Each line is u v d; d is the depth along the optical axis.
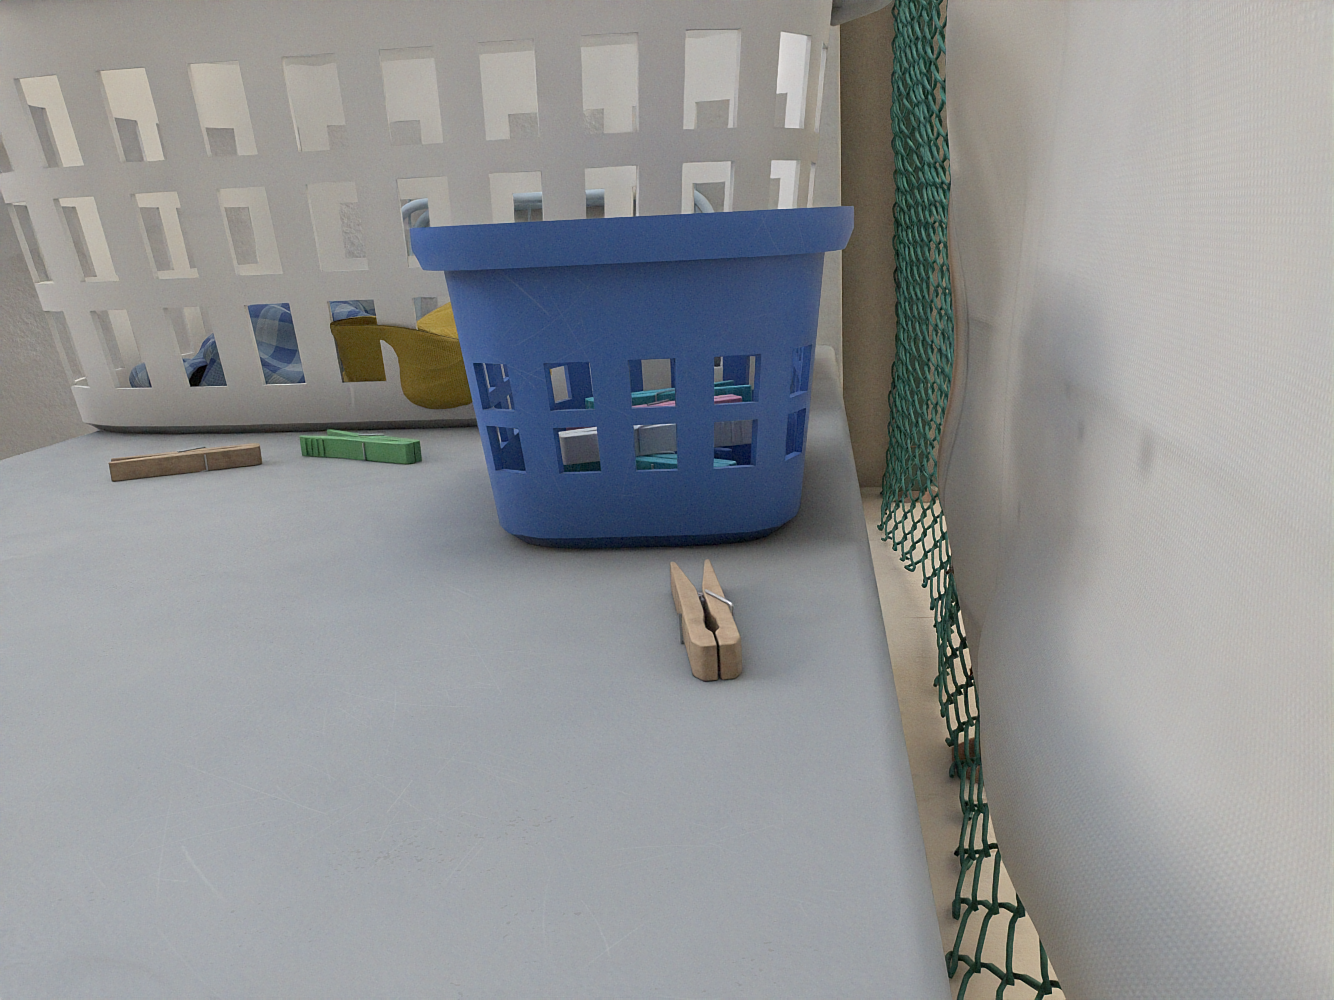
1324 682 0.198
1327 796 0.204
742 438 0.430
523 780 0.233
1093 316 0.370
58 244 0.651
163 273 0.856
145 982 0.175
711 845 0.205
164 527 0.458
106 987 0.174
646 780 0.230
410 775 0.238
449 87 0.583
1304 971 0.213
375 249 0.620
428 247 0.357
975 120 0.603
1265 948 0.226
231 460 0.571
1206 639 0.259
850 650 0.293
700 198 1.309
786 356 0.370
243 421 0.669
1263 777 0.230
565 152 0.589
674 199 0.598
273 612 0.346
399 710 0.270
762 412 0.373
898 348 1.472
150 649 0.320
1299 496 0.204
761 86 0.588
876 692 0.268
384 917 0.189
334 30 0.579
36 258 1.484
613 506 0.385
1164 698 0.281
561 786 0.230
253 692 0.286
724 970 0.171
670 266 0.354
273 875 0.203
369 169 0.604
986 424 0.672
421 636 0.319
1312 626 0.201
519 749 0.247
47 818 0.227
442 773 0.238
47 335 1.511
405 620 0.333
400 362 0.643
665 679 0.281
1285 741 0.219
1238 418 0.245
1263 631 0.226
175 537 0.442
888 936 0.177
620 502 0.384
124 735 0.264
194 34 0.588
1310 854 0.212
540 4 0.563
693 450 0.376
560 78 0.576
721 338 0.362
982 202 0.637
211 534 0.444
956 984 0.581
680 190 0.596
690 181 0.925
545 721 0.260
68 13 0.593
